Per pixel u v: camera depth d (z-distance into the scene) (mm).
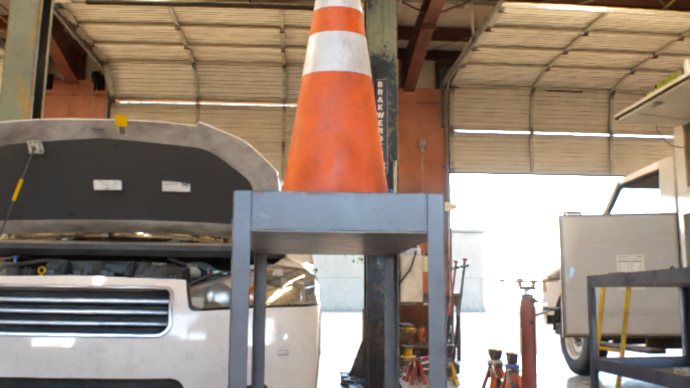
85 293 2495
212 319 2483
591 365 2743
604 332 4851
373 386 5303
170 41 8239
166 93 9256
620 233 4939
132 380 2407
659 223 4895
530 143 9577
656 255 4864
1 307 2435
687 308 2831
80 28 7695
